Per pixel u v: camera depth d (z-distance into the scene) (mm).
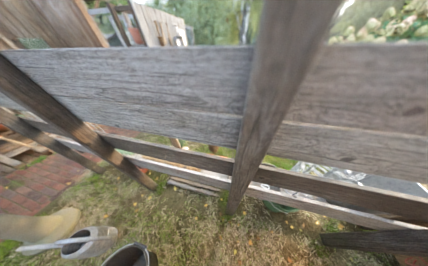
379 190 323
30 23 2598
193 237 794
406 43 124
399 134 200
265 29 100
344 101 179
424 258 559
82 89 332
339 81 163
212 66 193
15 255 745
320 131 228
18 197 1038
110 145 625
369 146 223
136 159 692
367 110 180
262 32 102
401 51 129
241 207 943
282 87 130
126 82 270
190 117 298
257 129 185
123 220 887
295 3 86
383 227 470
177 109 294
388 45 128
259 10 7213
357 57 141
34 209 959
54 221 802
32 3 2554
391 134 201
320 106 194
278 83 128
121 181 1142
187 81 226
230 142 330
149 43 1259
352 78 157
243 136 206
